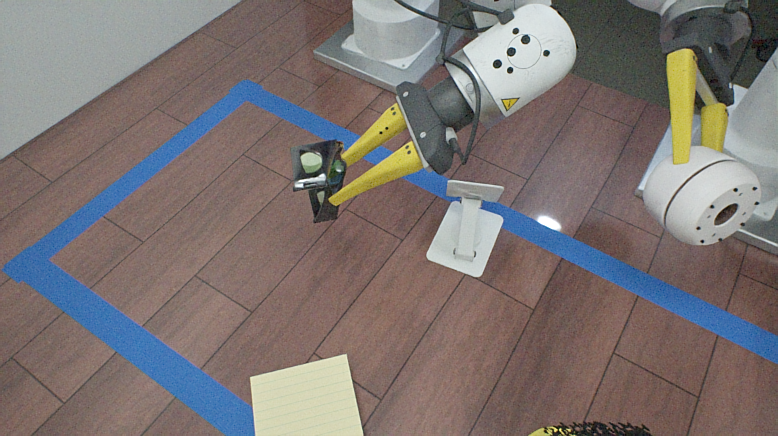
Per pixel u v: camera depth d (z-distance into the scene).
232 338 0.600
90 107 0.836
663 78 2.058
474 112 0.474
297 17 0.986
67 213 0.709
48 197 0.725
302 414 0.520
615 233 0.686
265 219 0.702
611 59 2.132
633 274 0.649
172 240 0.682
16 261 0.663
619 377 0.571
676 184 0.465
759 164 0.633
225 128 0.807
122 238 0.684
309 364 0.551
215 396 0.560
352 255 0.667
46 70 0.766
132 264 0.660
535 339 0.598
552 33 0.445
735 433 0.537
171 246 0.676
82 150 0.779
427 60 0.879
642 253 0.668
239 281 0.645
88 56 0.810
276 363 0.582
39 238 0.684
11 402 0.558
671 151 0.750
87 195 0.727
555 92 0.855
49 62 0.765
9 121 0.754
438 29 0.924
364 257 0.665
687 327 0.607
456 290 0.636
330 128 0.806
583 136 0.794
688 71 0.478
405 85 0.536
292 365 0.580
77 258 0.666
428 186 0.735
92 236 0.686
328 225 0.695
